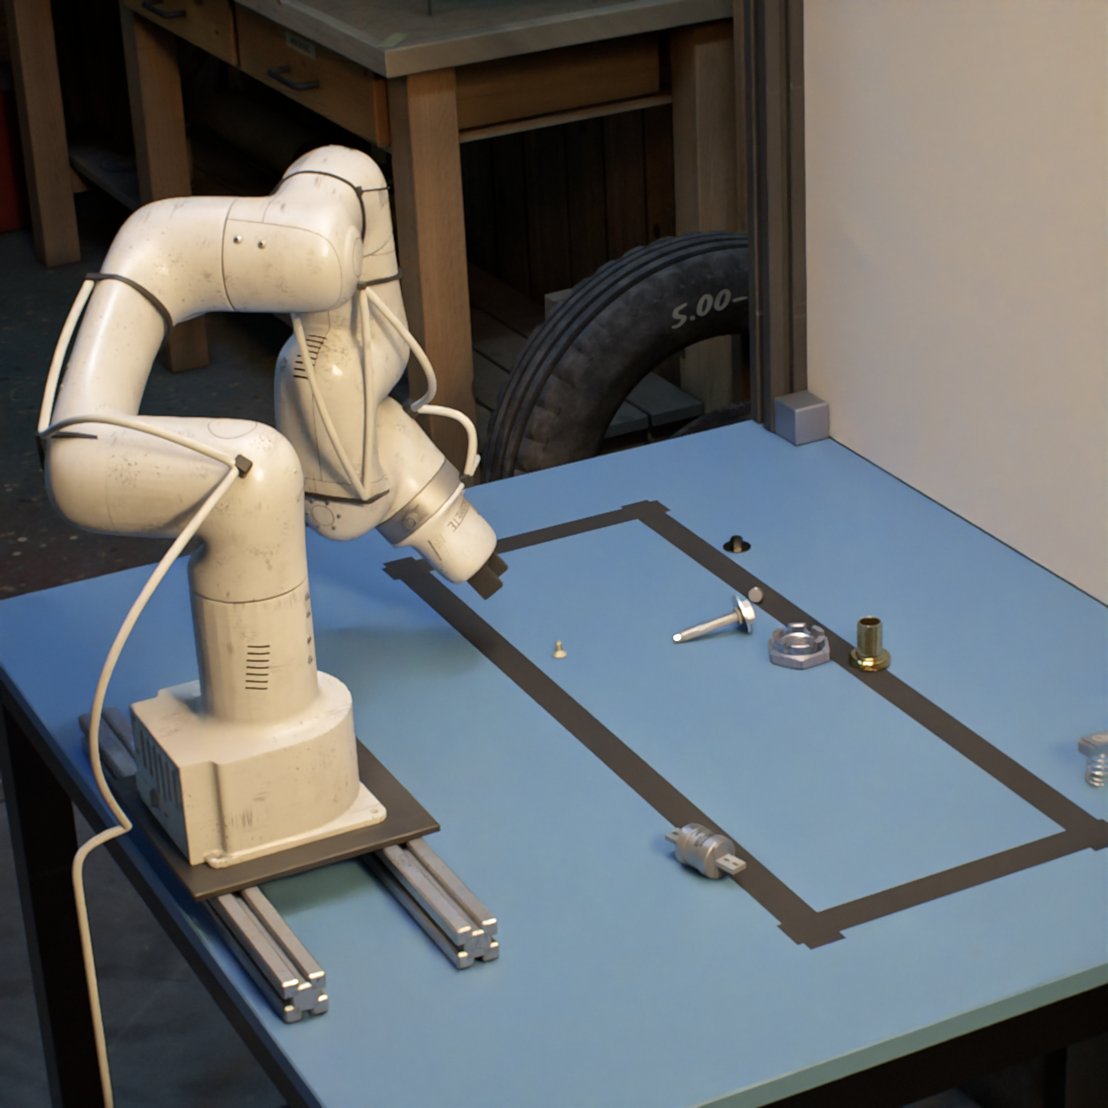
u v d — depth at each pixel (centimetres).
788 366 256.3
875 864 187.1
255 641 181.6
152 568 236.0
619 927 181.4
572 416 346.0
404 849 186.8
